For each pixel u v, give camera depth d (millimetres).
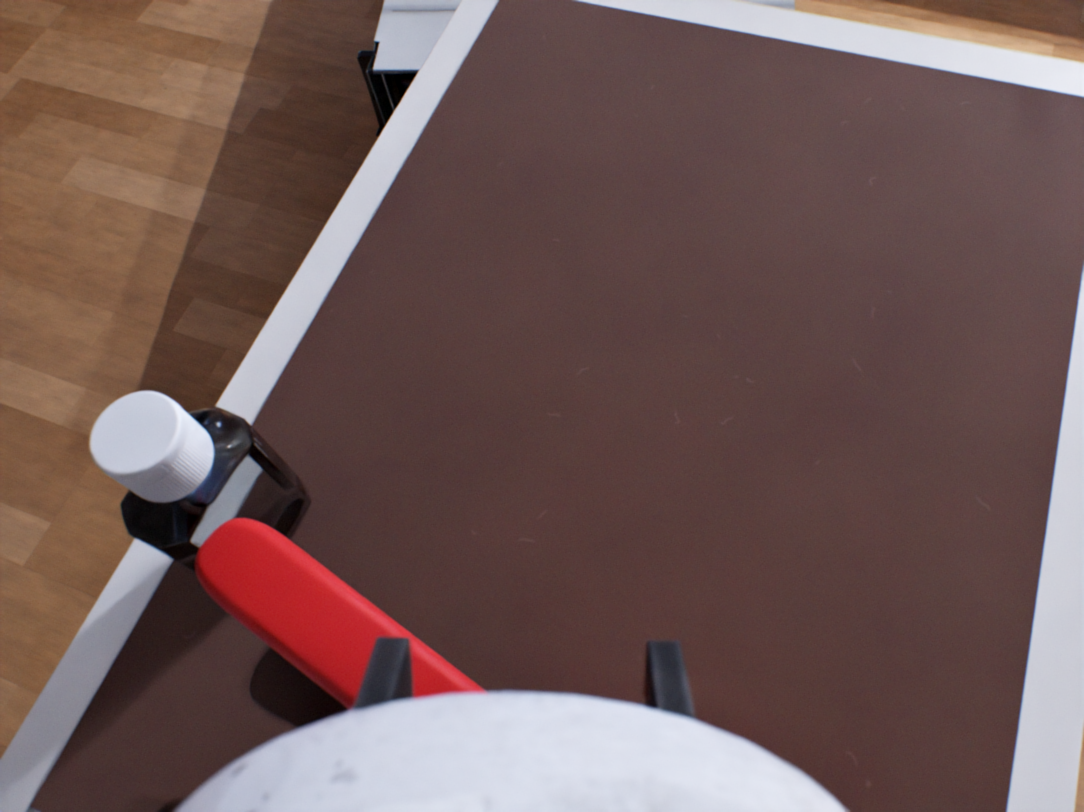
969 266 316
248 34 1606
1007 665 252
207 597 283
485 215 347
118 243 1398
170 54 1599
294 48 1577
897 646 257
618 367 309
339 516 292
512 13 400
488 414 305
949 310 308
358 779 67
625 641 265
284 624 192
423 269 337
